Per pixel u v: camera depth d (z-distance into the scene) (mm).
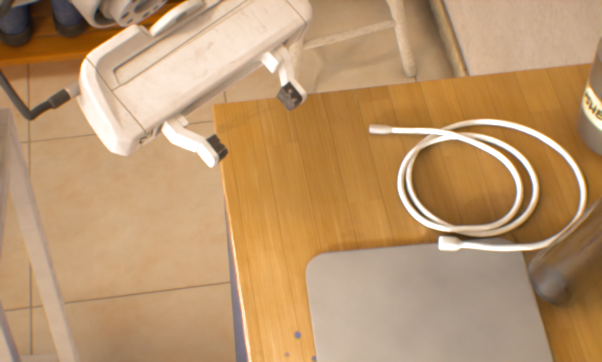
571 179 1405
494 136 1448
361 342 1251
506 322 1269
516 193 1390
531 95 1494
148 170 2586
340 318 1271
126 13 925
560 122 1464
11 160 1565
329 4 2939
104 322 2332
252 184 1397
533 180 1395
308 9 947
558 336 1263
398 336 1256
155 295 2375
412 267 1315
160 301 2365
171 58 901
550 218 1366
